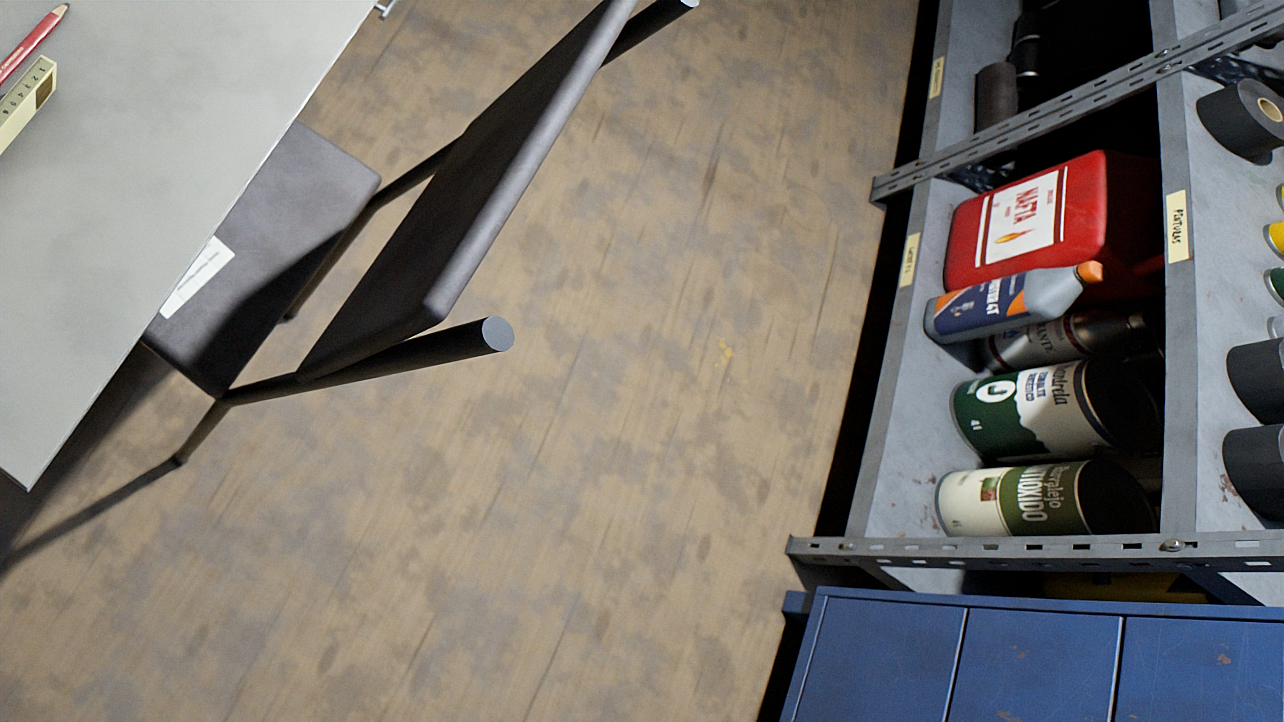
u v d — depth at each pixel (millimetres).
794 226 1307
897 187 1281
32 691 1003
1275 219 760
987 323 1001
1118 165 944
